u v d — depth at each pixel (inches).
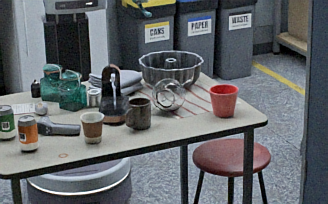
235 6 198.14
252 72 211.54
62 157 96.92
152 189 149.27
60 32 135.79
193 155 122.64
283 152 163.20
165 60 124.79
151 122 106.92
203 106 111.89
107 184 136.78
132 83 116.33
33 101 115.68
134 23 190.55
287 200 143.51
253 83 203.34
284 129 174.55
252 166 110.53
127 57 200.74
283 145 166.50
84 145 100.30
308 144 72.54
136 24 189.52
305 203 74.93
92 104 112.65
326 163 70.12
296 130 173.83
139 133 103.49
